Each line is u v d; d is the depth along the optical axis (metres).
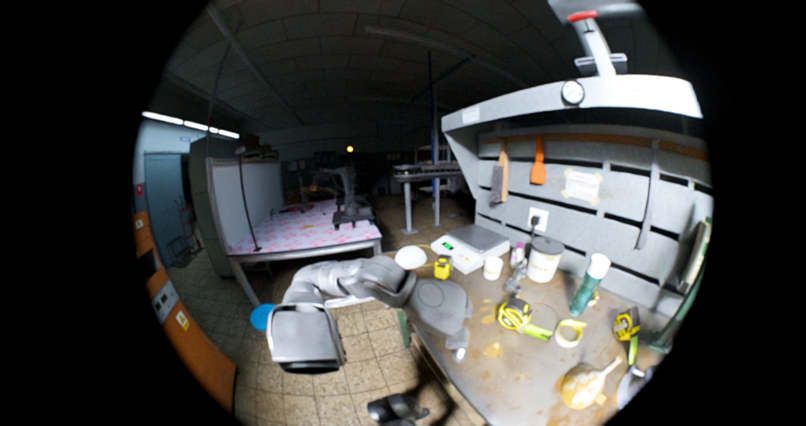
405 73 3.448
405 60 2.845
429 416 0.337
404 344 0.843
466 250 0.639
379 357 0.770
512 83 3.550
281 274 1.493
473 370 0.207
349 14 1.230
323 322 0.114
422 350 0.707
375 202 5.351
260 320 0.570
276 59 1.588
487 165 0.816
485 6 1.133
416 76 3.656
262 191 1.342
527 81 3.223
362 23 1.505
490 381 0.171
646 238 0.155
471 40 2.051
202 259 0.990
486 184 0.841
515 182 0.673
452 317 0.175
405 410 0.168
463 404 0.333
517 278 0.436
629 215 0.230
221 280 0.902
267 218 1.390
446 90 4.604
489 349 0.254
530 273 0.482
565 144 0.432
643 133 0.145
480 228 0.795
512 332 0.286
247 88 1.907
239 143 1.438
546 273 0.431
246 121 3.481
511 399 0.113
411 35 1.303
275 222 1.286
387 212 4.235
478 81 3.788
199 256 0.997
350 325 1.030
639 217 0.193
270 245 0.836
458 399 0.368
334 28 1.448
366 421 0.262
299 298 0.141
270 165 1.575
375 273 0.185
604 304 0.227
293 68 2.133
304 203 2.092
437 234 2.871
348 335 0.925
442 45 1.503
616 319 0.135
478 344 0.275
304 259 1.926
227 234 0.641
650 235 0.145
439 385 0.560
